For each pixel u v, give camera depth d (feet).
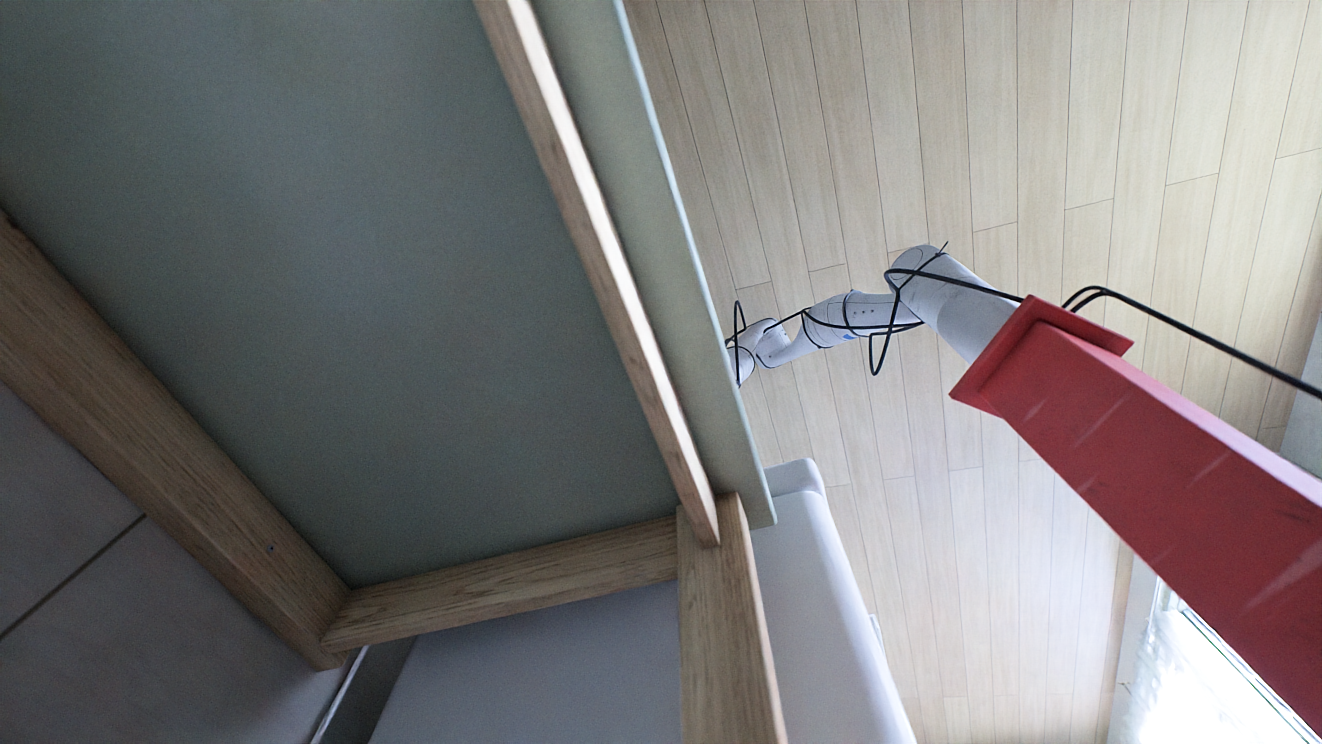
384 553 2.009
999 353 1.876
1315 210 5.421
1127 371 1.583
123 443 1.501
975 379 1.928
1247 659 1.047
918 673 10.330
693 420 1.706
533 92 1.045
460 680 1.880
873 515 8.364
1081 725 10.506
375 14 1.178
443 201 1.375
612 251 1.269
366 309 1.523
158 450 1.582
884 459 7.770
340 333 1.560
